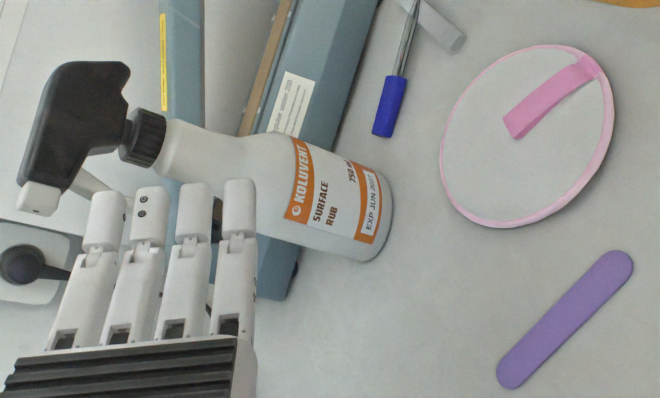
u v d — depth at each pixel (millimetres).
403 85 450
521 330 320
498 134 350
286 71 482
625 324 277
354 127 499
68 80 308
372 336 413
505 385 316
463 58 414
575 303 297
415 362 375
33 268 565
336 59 492
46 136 293
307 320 479
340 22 489
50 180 290
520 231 338
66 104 304
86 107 311
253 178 361
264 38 554
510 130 334
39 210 290
